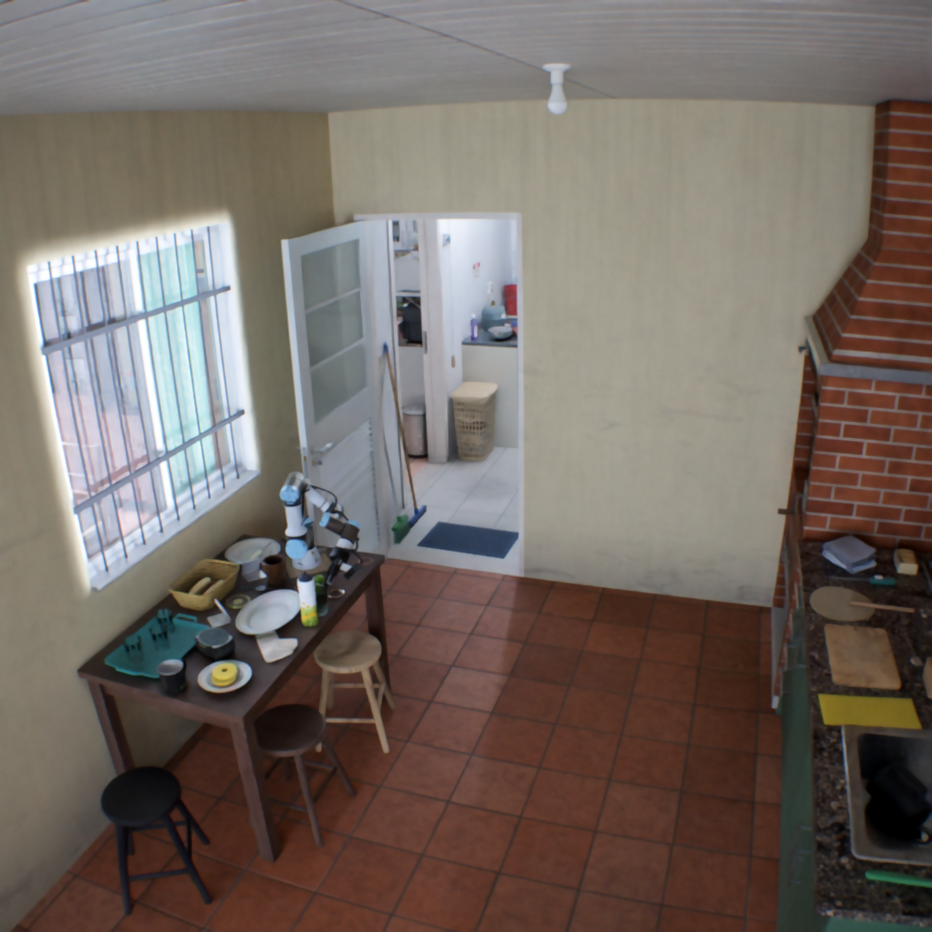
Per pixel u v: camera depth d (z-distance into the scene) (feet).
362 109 13.519
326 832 10.000
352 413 14.664
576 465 14.875
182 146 10.284
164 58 5.158
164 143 9.927
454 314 21.428
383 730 11.374
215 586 10.837
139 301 10.172
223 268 11.814
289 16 4.054
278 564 11.002
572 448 14.779
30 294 8.172
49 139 8.068
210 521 11.922
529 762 11.168
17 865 8.373
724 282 12.819
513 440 22.727
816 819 6.099
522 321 14.206
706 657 13.286
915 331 9.595
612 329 13.736
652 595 15.244
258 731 9.736
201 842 9.785
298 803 10.496
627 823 9.960
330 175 14.283
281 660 9.491
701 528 14.512
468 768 11.099
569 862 9.413
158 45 4.569
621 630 14.199
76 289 8.916
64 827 9.163
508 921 8.619
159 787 8.770
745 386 13.324
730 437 13.730
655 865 9.267
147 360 10.468
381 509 16.418
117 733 9.669
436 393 21.254
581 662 13.366
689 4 3.910
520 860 9.485
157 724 10.968
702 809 10.084
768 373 13.113
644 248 13.051
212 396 11.756
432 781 10.877
